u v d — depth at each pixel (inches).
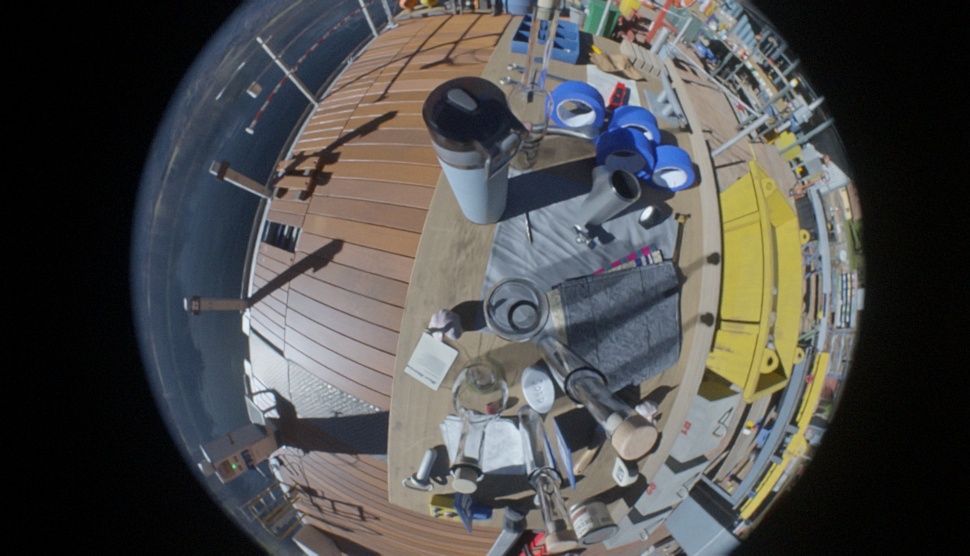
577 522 10.49
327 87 54.77
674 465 29.65
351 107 52.59
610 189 10.85
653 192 16.02
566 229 15.56
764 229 21.23
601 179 12.47
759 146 54.87
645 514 24.45
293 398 42.59
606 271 14.93
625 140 11.83
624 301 14.55
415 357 14.63
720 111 55.47
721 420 27.41
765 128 51.02
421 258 15.41
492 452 13.55
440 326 13.47
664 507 24.28
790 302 22.94
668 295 14.35
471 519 10.41
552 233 15.53
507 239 15.48
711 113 54.62
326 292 46.42
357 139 50.89
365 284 46.65
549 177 15.98
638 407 13.42
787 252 25.74
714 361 30.83
